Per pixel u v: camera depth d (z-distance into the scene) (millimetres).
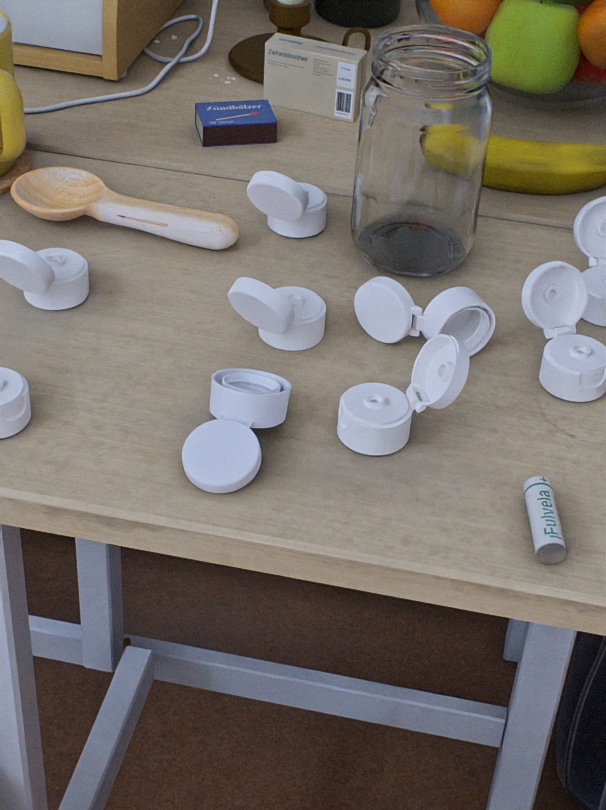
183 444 714
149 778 1439
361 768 1463
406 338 800
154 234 877
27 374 755
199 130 985
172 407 738
